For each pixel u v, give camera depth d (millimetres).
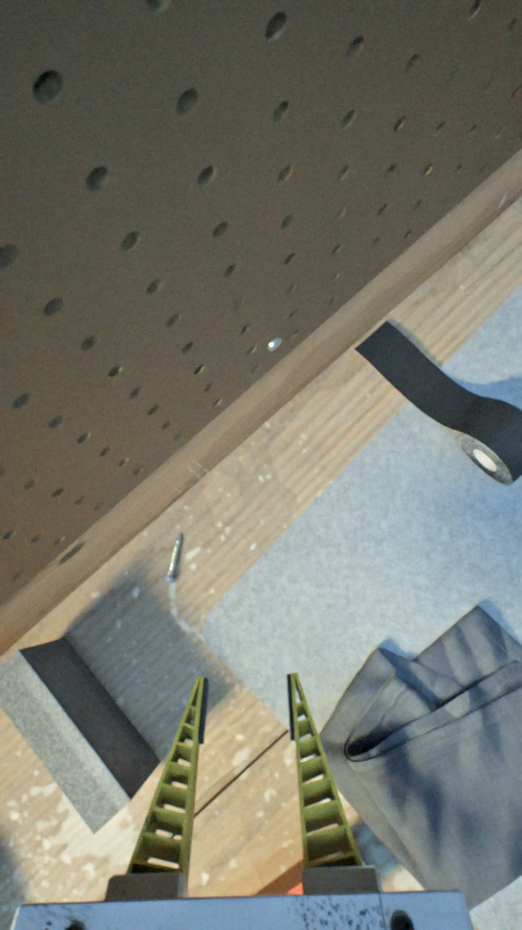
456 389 410
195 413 298
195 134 145
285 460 421
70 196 132
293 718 266
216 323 235
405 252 349
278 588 403
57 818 395
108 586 417
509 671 378
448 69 208
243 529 415
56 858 391
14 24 97
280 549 407
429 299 431
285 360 349
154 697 402
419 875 358
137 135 132
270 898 182
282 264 235
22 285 143
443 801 355
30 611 384
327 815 230
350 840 215
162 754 396
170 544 418
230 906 181
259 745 392
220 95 141
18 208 125
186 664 404
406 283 405
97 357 193
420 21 174
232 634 401
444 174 283
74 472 251
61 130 118
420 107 215
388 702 374
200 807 392
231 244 196
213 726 396
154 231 163
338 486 411
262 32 135
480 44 210
